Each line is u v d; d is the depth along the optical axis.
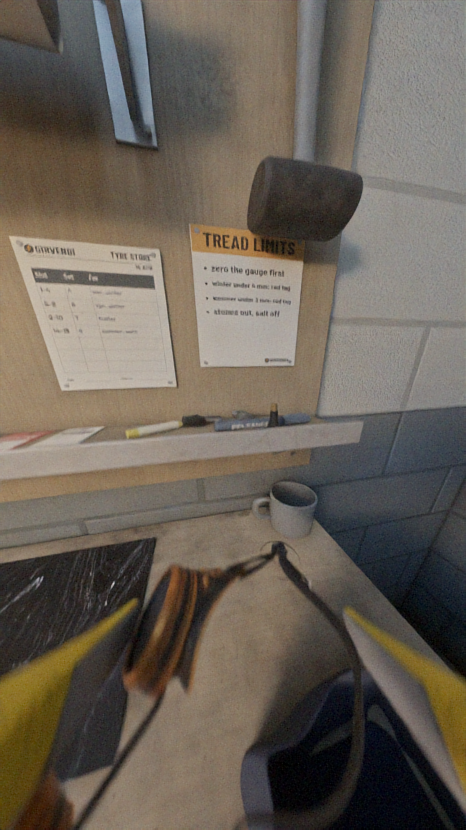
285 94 0.192
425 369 0.370
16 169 0.175
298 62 0.160
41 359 0.227
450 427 0.441
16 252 0.190
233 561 0.287
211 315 0.243
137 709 0.162
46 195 0.184
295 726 0.114
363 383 0.354
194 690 0.171
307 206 0.174
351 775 0.054
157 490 0.346
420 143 0.246
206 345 0.254
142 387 0.257
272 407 0.209
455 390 0.405
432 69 0.224
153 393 0.265
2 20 0.117
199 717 0.157
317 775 0.133
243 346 0.264
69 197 0.187
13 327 0.212
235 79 0.182
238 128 0.193
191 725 0.154
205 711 0.160
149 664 0.065
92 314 0.219
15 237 0.186
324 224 0.190
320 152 0.212
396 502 0.500
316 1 0.146
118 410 0.264
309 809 0.123
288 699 0.165
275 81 0.187
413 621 0.695
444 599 0.598
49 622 0.219
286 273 0.243
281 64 0.184
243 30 0.173
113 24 0.128
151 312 0.229
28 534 0.326
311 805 0.124
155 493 0.347
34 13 0.115
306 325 0.275
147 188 0.195
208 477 0.356
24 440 0.211
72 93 0.166
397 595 0.697
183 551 0.305
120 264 0.209
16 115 0.165
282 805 0.124
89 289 0.211
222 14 0.168
